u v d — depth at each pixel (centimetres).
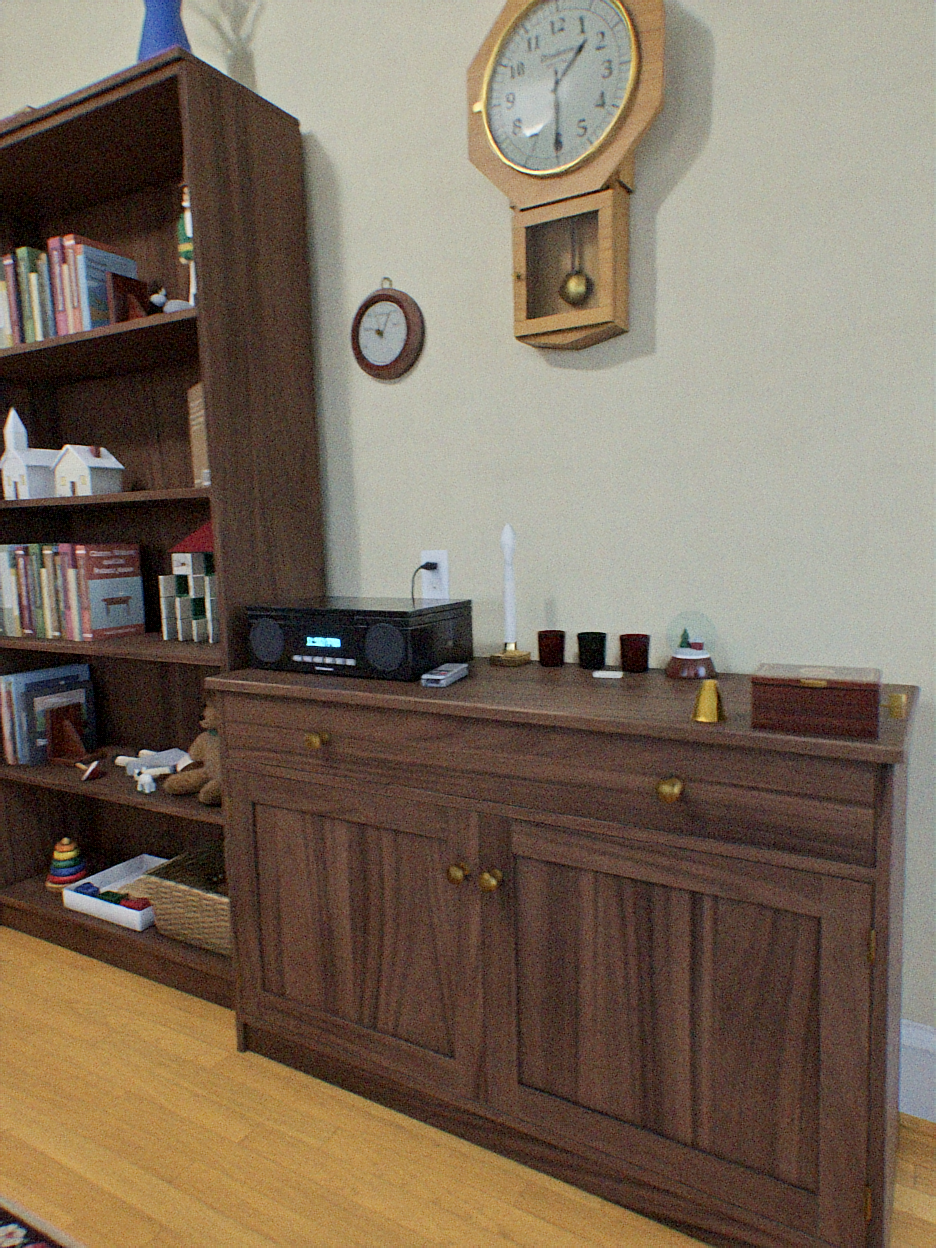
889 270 132.3
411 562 185.9
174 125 175.8
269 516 178.2
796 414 141.6
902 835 125.3
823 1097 110.1
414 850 141.1
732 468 148.0
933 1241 122.9
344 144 181.3
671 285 149.5
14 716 221.8
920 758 138.5
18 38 230.5
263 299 174.4
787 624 146.5
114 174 198.8
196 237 159.3
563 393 162.5
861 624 140.5
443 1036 142.8
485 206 166.1
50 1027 180.4
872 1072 106.5
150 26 172.0
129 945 200.2
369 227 180.7
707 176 144.3
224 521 167.3
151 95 164.0
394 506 186.4
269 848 159.1
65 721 225.0
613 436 158.4
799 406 141.2
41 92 228.7
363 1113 150.7
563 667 159.0
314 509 190.7
